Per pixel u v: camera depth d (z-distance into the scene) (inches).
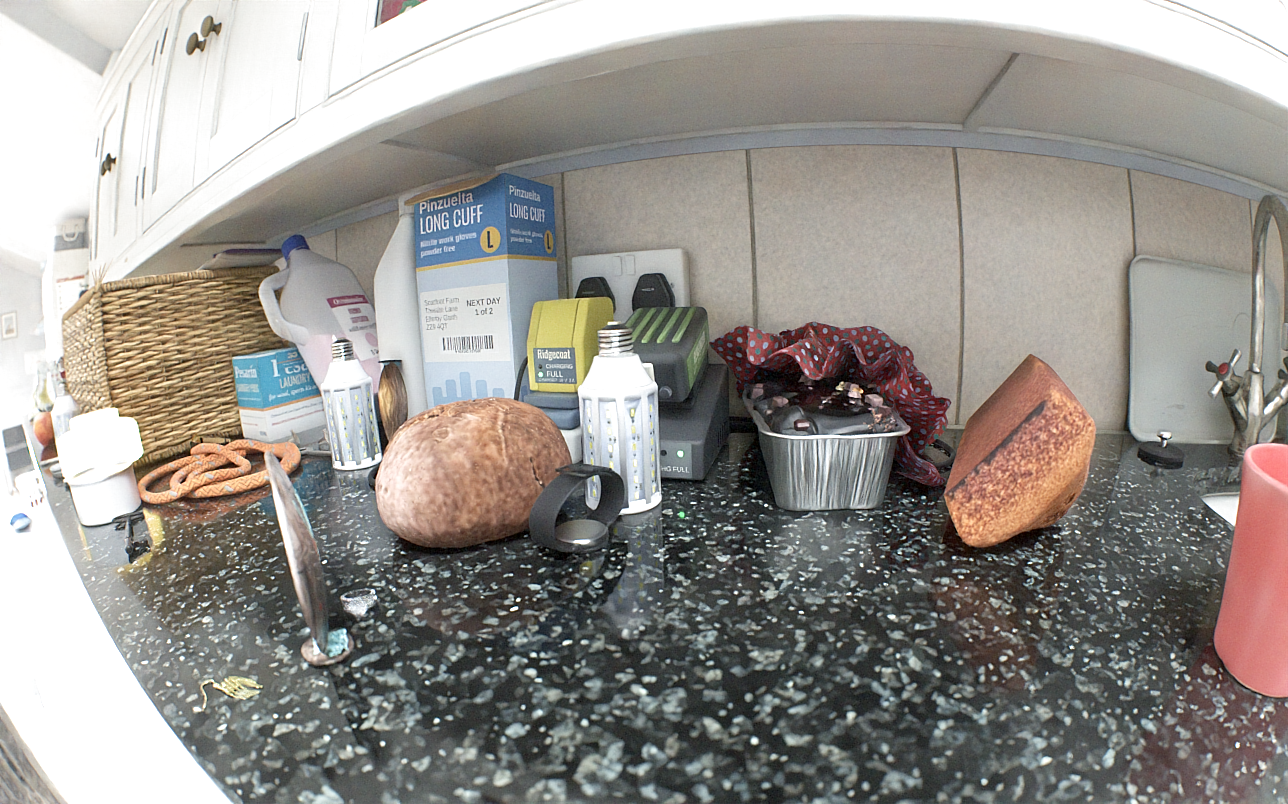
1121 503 11.61
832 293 22.58
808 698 7.24
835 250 22.10
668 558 12.35
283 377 25.36
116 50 26.27
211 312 23.86
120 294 17.58
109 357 17.40
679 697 7.59
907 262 21.00
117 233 28.13
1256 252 10.60
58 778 18.92
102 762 5.02
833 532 12.99
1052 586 8.73
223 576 10.52
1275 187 10.35
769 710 7.09
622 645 9.06
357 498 16.53
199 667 6.96
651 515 14.92
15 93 25.92
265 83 17.26
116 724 6.29
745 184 22.91
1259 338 11.32
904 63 13.49
